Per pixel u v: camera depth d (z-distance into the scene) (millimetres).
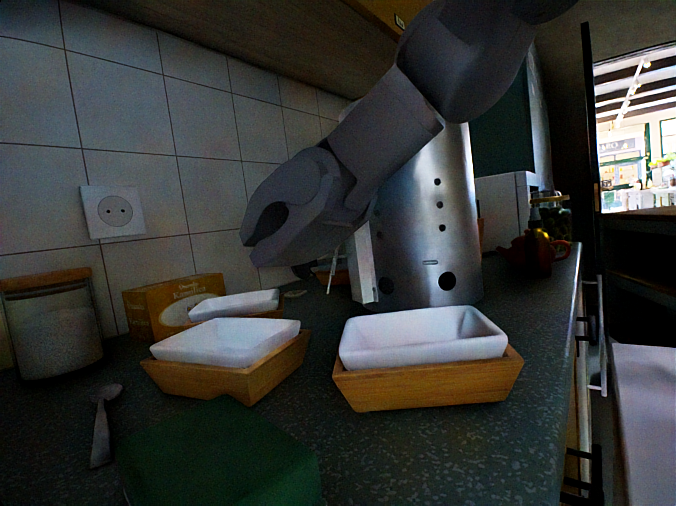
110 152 533
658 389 249
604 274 1877
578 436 828
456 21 221
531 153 1373
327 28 678
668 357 292
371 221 464
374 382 220
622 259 1838
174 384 286
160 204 594
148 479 145
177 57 629
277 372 284
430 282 442
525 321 373
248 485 135
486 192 1006
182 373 273
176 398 293
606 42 2631
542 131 1704
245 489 133
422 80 250
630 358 301
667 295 1369
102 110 525
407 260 444
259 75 790
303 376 308
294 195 287
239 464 148
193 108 652
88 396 317
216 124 692
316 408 250
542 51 2893
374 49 788
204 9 571
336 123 1028
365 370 223
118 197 531
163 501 131
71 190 489
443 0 236
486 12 202
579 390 883
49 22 471
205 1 552
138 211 555
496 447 185
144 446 170
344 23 668
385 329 297
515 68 237
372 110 257
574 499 271
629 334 1717
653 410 226
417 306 448
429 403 225
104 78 529
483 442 191
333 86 976
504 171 1441
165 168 603
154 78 593
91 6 525
